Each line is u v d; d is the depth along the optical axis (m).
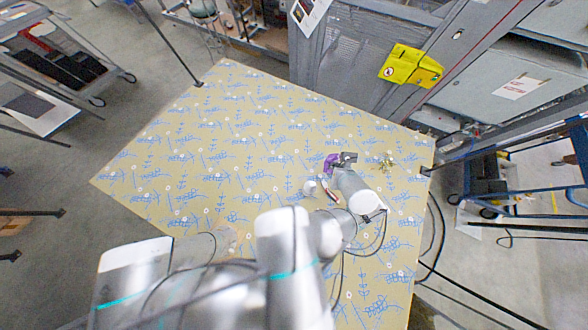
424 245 1.457
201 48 2.561
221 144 0.847
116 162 0.790
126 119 1.958
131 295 0.256
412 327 0.812
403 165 0.821
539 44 0.791
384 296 0.594
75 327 0.997
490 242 1.478
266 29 2.482
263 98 0.988
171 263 0.330
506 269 1.388
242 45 2.416
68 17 1.498
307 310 0.154
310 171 0.796
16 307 1.205
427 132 1.375
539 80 0.762
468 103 1.004
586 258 1.433
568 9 0.568
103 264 0.264
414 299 0.856
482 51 0.763
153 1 3.133
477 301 1.290
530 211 1.605
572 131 0.951
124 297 0.251
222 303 0.174
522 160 1.851
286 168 0.799
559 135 1.871
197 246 0.423
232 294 0.183
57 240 1.402
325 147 0.855
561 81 0.730
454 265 1.395
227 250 0.599
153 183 0.751
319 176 0.786
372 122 0.931
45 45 2.030
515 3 0.605
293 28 1.098
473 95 0.953
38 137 1.553
